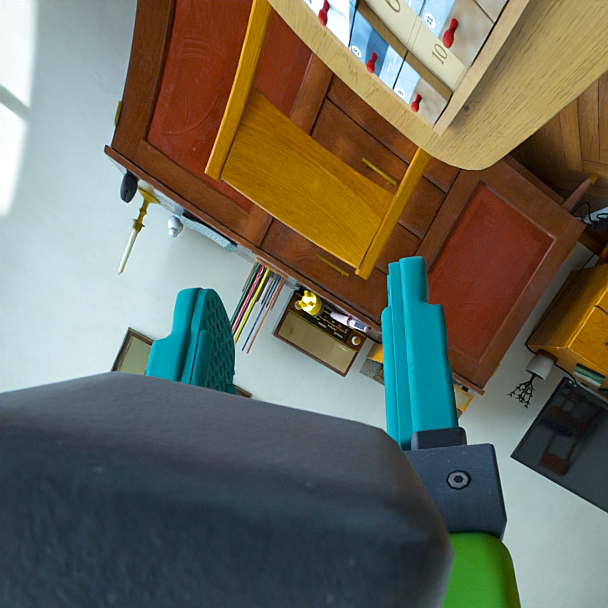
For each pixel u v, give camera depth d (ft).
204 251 7.732
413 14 1.881
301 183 3.577
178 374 0.492
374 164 6.384
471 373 7.383
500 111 2.041
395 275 0.515
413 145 6.375
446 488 0.350
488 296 7.066
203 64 5.926
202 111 6.032
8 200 7.299
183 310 0.537
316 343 7.531
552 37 1.696
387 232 3.637
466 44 1.794
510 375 8.935
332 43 2.295
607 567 10.513
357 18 1.999
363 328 7.079
